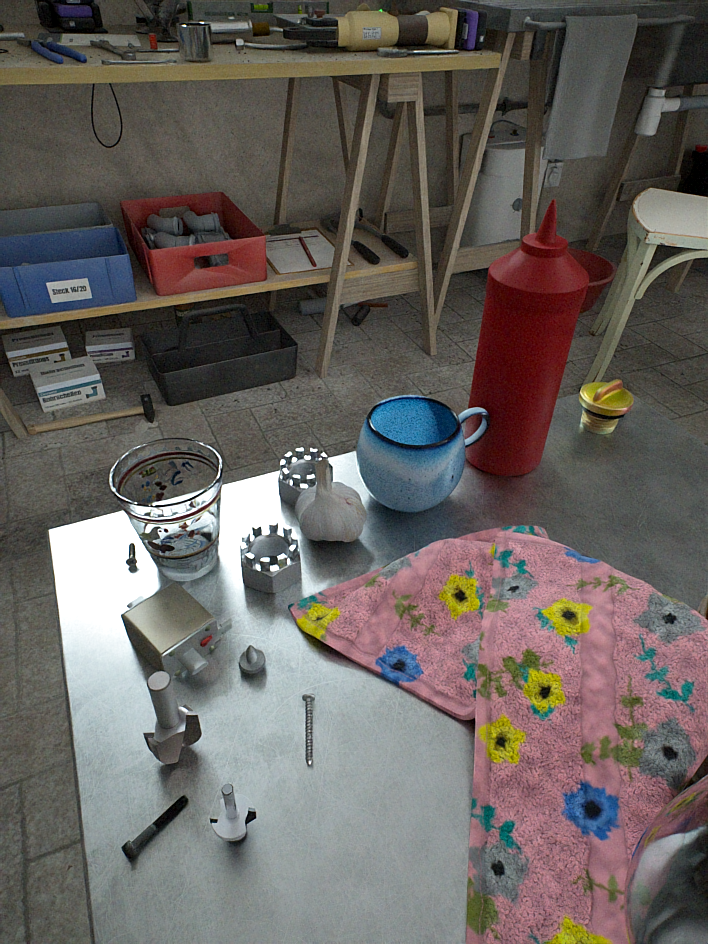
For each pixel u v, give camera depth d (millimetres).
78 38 1476
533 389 557
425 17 1515
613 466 635
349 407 1823
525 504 590
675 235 1604
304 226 2098
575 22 1584
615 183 2661
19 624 1226
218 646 466
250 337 1916
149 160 2011
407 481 527
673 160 2720
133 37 1528
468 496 597
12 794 989
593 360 2066
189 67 1298
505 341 537
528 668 413
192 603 458
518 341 531
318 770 399
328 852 364
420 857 363
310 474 604
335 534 524
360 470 555
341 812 380
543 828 368
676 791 357
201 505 459
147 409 1740
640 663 403
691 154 2870
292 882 353
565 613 431
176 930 336
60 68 1219
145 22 1680
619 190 2659
